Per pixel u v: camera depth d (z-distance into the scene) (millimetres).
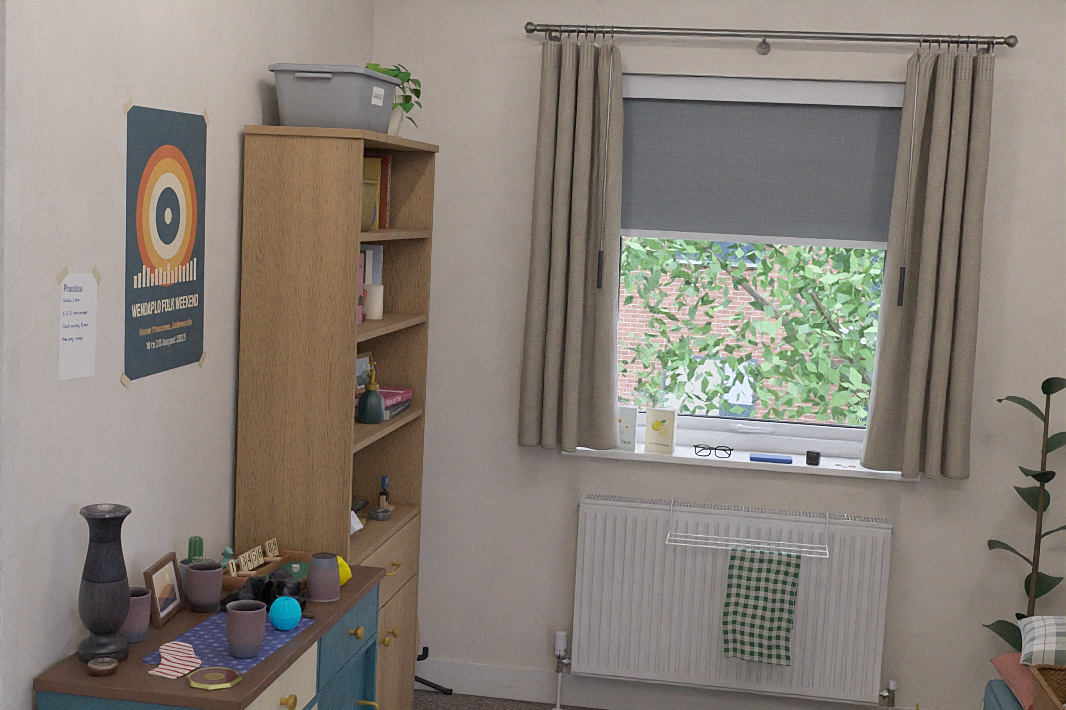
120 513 2692
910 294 4338
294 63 3549
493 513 4704
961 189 4186
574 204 4374
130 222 2941
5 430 2471
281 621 2947
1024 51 4276
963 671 4494
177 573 3095
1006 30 4279
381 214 4108
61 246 2661
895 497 4475
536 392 4496
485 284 4631
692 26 4435
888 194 4459
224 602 3097
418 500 4305
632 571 4515
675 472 4586
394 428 3954
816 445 4670
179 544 3307
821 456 4666
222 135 3403
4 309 2443
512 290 4618
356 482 4333
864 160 4463
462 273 4640
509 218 4595
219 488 3533
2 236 2428
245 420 3567
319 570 3196
